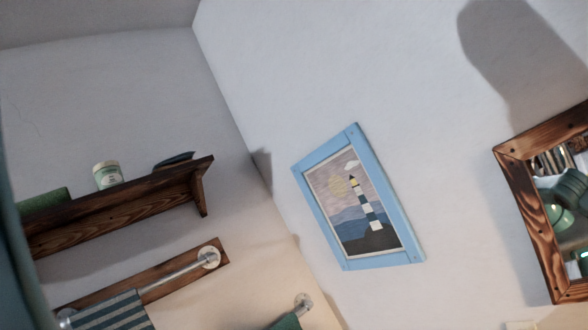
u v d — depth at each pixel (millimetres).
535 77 337
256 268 903
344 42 619
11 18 619
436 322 604
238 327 778
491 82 398
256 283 878
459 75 441
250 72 945
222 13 983
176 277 674
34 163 649
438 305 591
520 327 417
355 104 649
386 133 604
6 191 51
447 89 467
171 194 846
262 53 865
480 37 389
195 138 997
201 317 737
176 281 736
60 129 734
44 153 678
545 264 360
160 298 690
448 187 516
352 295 850
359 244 752
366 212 702
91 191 723
